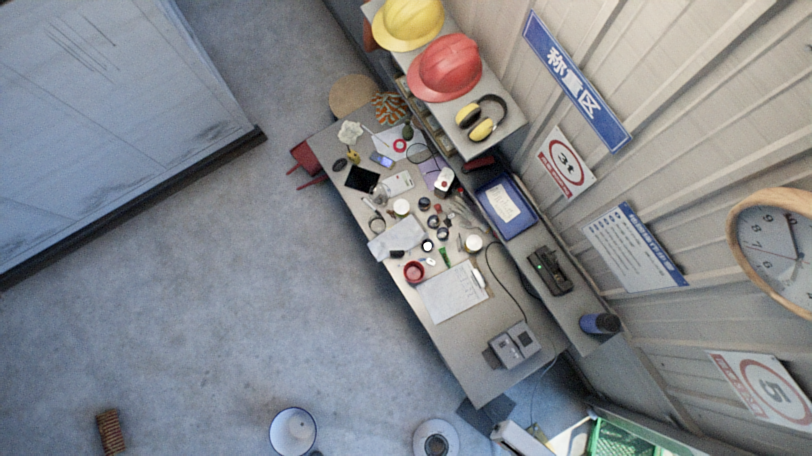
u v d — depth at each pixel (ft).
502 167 7.405
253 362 10.790
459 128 5.894
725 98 3.268
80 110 7.921
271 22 12.443
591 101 4.515
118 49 7.314
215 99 9.577
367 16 6.197
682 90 3.528
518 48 5.278
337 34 12.370
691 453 6.600
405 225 8.298
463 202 8.415
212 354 10.828
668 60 3.517
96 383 10.722
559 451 10.402
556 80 4.843
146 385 10.707
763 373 4.541
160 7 7.755
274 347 10.851
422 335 10.887
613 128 4.447
